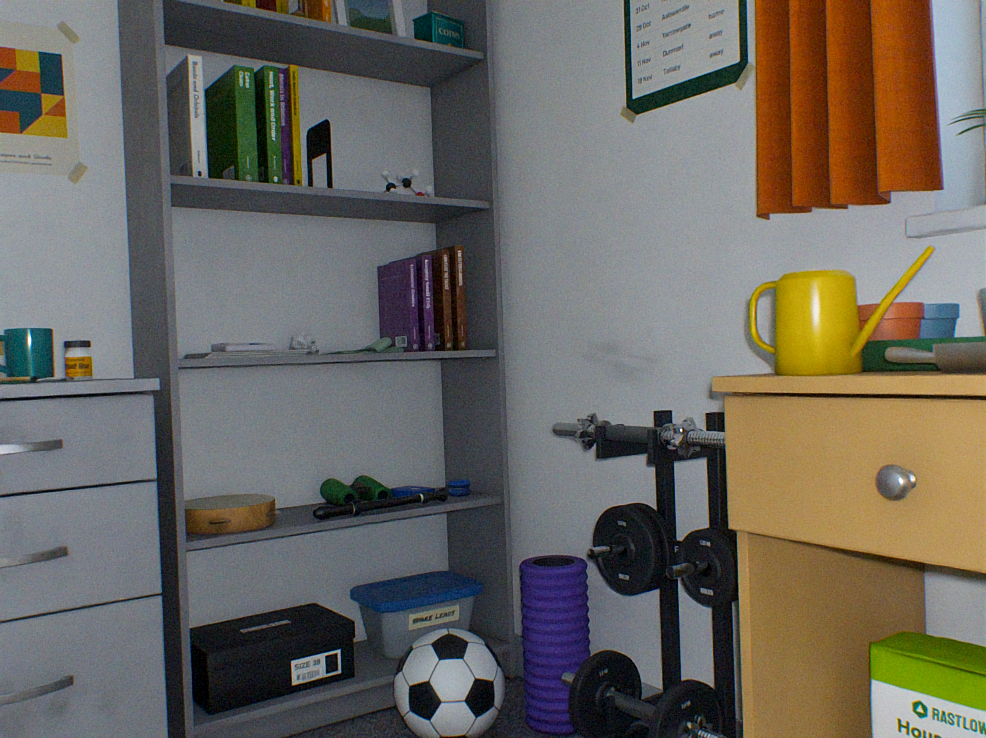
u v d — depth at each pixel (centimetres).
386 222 220.7
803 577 111.4
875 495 89.9
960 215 121.5
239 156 178.3
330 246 212.2
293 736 182.5
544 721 178.8
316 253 210.2
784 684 109.2
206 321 195.5
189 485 193.1
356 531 215.5
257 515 179.6
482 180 210.8
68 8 183.3
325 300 211.4
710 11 158.9
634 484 179.6
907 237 130.8
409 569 223.7
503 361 208.9
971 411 81.8
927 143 123.7
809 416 95.9
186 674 167.1
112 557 130.0
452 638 174.1
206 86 195.8
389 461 220.7
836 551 115.3
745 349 155.7
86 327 184.7
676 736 142.0
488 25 207.2
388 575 220.3
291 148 185.7
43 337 164.2
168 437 168.4
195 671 179.1
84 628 127.8
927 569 126.6
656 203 171.6
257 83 183.7
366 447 217.2
